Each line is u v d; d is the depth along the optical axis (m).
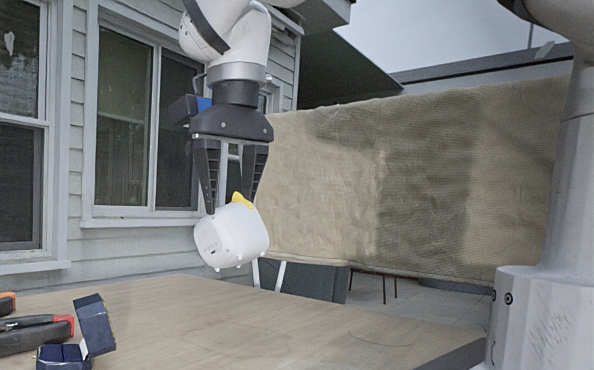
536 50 5.976
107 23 2.222
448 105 0.642
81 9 2.060
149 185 2.571
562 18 0.201
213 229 0.555
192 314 0.560
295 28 3.192
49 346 0.376
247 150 0.588
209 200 0.553
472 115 0.621
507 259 0.603
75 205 2.146
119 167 4.957
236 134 0.542
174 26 2.465
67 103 2.021
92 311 0.347
